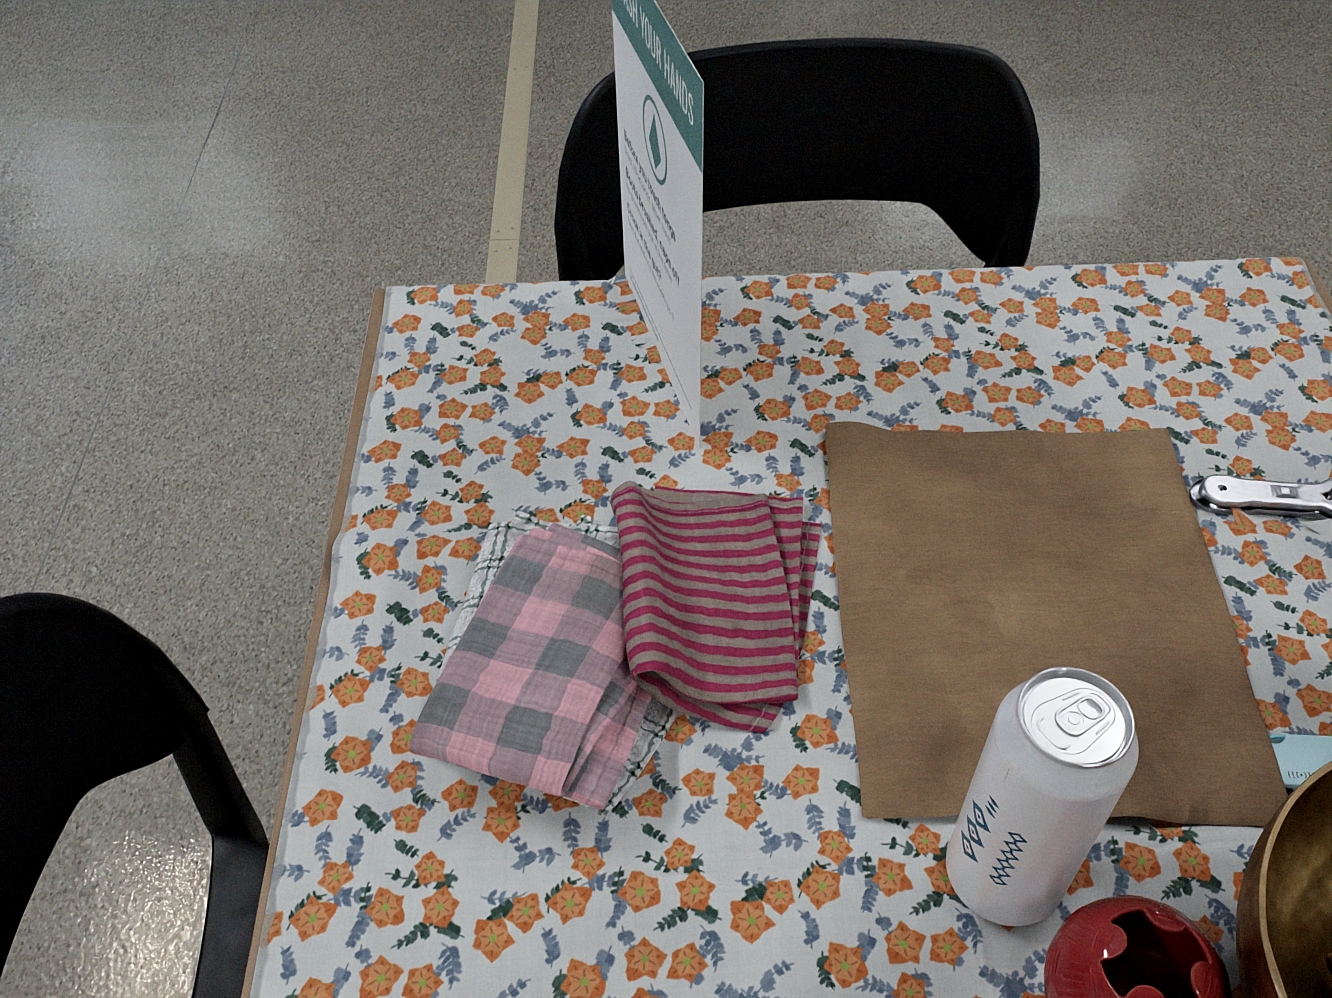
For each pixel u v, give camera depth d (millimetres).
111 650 851
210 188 2394
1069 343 981
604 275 1276
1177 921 591
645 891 688
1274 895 648
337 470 1900
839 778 732
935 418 928
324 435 1950
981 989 650
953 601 809
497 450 912
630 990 652
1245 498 855
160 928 1429
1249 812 704
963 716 755
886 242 2257
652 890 688
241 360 2068
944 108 1211
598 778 695
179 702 914
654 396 947
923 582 820
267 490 1875
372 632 806
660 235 875
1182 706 757
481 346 988
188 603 1736
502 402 945
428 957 665
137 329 2123
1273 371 957
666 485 887
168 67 2693
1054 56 2679
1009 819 589
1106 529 853
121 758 876
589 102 1159
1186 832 701
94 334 2116
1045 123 2507
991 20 2784
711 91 1193
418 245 2268
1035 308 1010
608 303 1018
